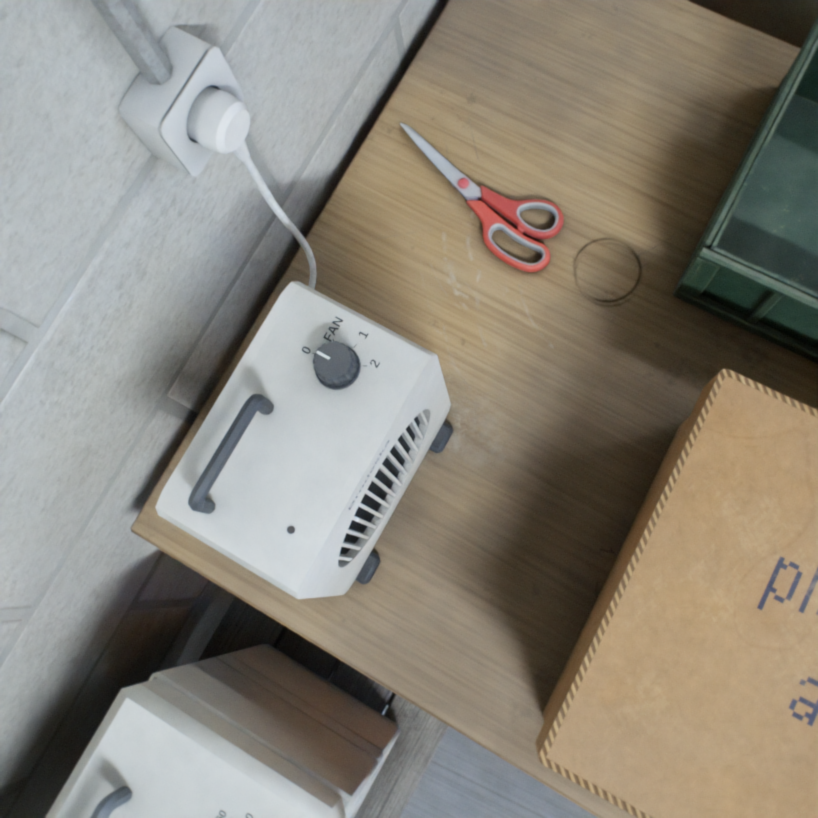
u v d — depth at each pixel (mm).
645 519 668
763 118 858
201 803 761
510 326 861
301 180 879
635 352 845
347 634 817
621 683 623
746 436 649
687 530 639
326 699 1131
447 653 806
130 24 510
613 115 895
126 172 612
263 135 765
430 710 797
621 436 831
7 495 674
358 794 850
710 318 845
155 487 863
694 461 648
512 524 824
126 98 568
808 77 839
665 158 881
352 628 818
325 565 650
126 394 765
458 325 866
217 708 853
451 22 932
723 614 626
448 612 813
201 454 626
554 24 921
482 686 797
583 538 815
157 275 716
